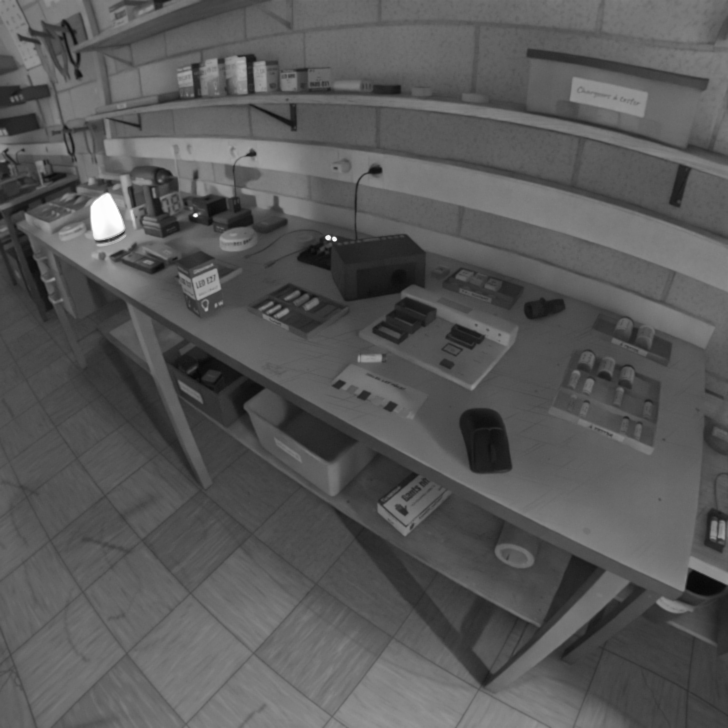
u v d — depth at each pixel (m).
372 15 0.840
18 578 1.168
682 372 0.726
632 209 0.731
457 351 0.744
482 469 0.546
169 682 0.993
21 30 1.858
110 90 1.623
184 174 1.598
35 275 2.450
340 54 0.947
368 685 1.040
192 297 0.829
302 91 0.937
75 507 1.440
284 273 1.005
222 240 1.111
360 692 1.023
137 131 1.652
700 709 0.910
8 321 2.552
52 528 1.350
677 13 0.529
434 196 0.971
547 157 0.819
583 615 0.587
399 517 1.216
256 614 1.197
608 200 0.763
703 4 0.508
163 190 1.564
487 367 0.711
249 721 0.935
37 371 2.098
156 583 1.245
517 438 0.605
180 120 1.439
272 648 1.115
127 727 0.879
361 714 0.972
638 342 0.762
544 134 0.796
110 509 1.454
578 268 0.908
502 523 1.265
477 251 1.022
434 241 1.080
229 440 1.763
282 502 1.534
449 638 1.151
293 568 1.330
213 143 1.318
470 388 0.678
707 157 0.498
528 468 0.562
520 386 0.694
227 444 1.745
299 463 1.348
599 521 0.492
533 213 0.852
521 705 0.974
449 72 0.831
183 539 1.387
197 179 1.556
